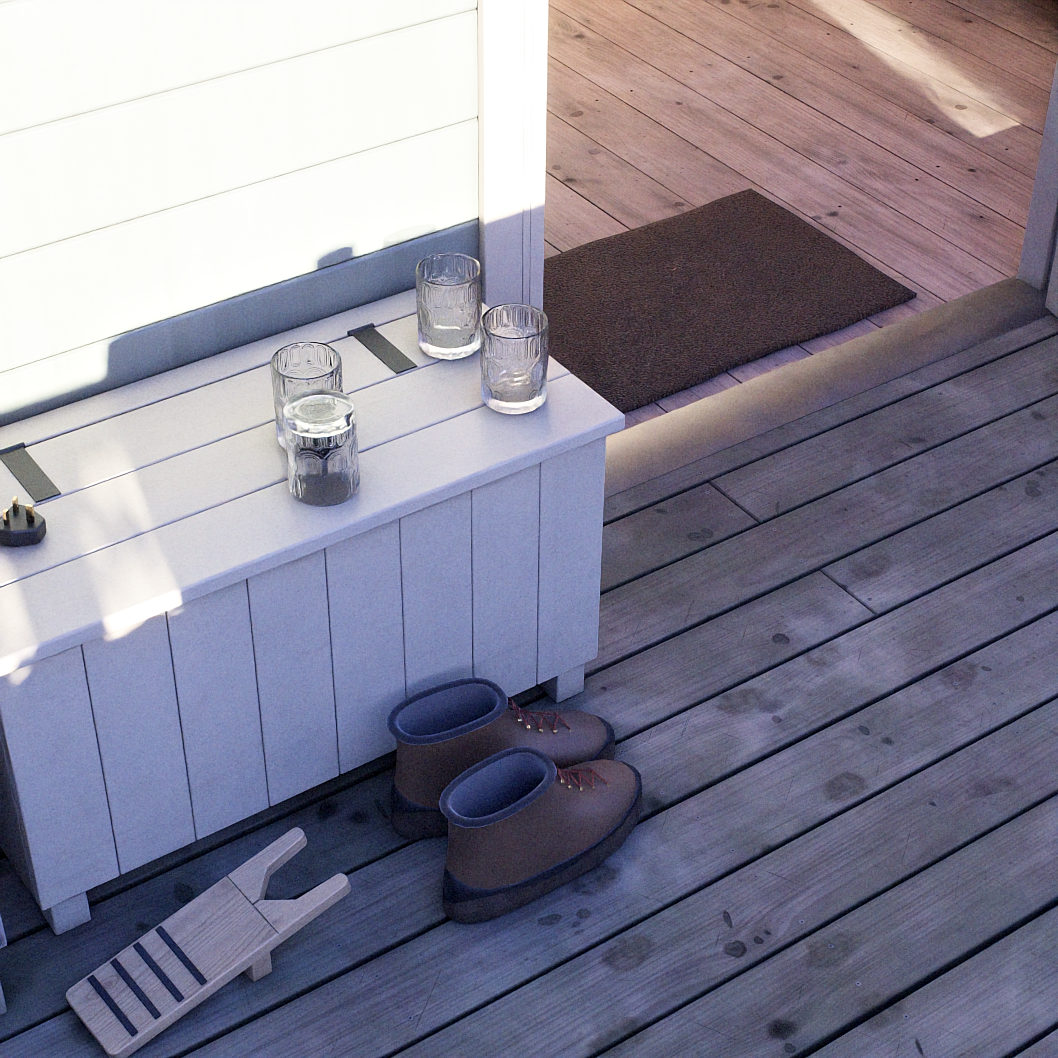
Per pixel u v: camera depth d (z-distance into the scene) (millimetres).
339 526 2157
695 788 2481
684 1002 2220
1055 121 3260
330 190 2401
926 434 3092
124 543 2129
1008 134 3904
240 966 2192
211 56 2211
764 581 2803
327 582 2221
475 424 2311
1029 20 4334
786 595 2778
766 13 4350
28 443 2273
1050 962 2267
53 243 2222
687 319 3339
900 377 3218
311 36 2273
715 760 2519
